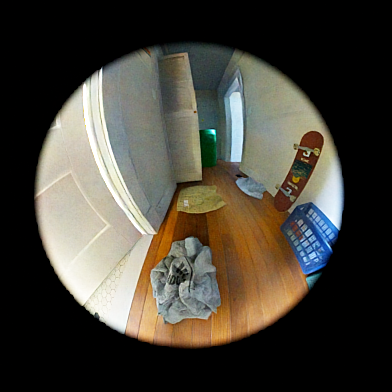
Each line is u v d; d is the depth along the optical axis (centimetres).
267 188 79.5
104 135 17.0
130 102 22.4
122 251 35.4
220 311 12.2
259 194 70.3
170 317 9.7
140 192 41.0
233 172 142.1
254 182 84.0
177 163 105.3
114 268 27.6
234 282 22.6
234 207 66.8
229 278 25.0
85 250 15.5
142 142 42.4
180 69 29.3
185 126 78.0
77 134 9.2
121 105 17.0
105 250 25.5
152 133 52.8
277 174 61.3
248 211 59.7
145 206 44.9
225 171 149.7
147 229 49.8
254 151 96.2
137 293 19.1
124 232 38.0
